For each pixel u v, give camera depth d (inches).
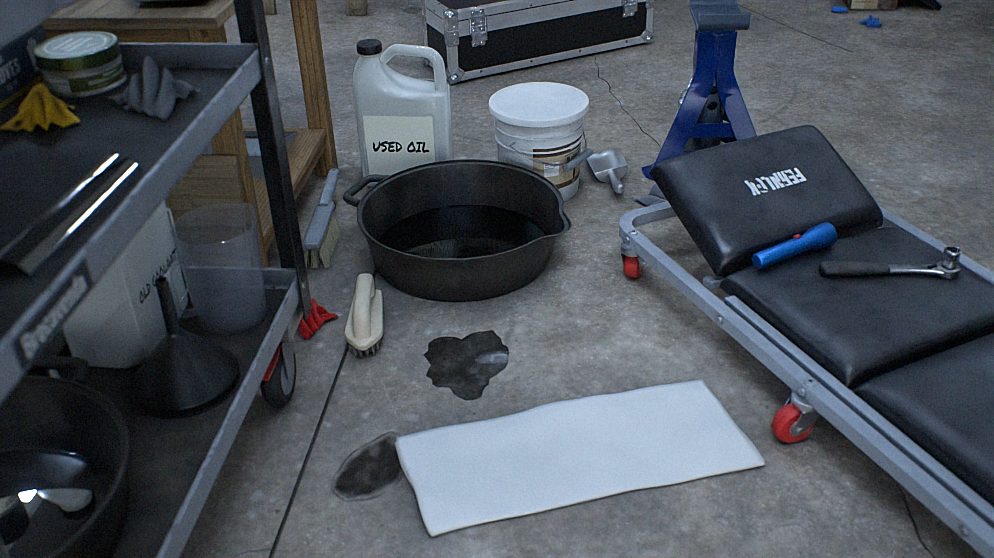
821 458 52.62
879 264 58.38
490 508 49.84
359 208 70.04
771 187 63.78
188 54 49.44
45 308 29.57
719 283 61.67
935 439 46.96
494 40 100.17
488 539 48.51
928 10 116.03
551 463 52.52
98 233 32.86
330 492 51.60
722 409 55.48
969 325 54.53
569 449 53.38
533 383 58.81
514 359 60.88
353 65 106.22
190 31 56.58
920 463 46.80
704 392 56.54
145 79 44.33
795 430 52.69
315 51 77.42
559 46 104.04
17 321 30.61
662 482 51.20
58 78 46.17
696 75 78.59
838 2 119.69
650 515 49.53
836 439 53.85
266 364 50.24
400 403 57.61
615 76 101.06
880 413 49.79
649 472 51.73
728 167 64.19
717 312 58.10
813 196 63.74
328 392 58.69
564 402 56.38
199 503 41.86
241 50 49.05
